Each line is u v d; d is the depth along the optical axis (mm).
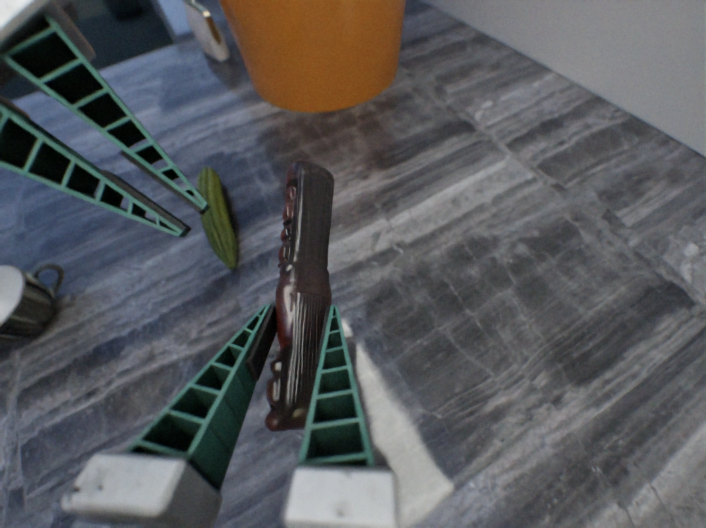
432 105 491
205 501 73
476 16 598
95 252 383
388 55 471
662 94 408
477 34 602
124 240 390
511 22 543
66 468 263
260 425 271
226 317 326
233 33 447
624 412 258
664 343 284
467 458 249
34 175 83
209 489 75
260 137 477
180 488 63
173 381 296
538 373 278
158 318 331
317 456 83
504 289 322
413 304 320
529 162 414
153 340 318
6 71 96
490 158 422
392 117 482
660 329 291
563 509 228
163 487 60
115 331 326
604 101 472
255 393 285
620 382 270
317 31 387
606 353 283
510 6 530
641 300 307
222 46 591
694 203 363
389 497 57
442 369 286
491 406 267
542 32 506
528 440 253
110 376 302
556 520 225
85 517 63
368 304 324
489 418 263
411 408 271
